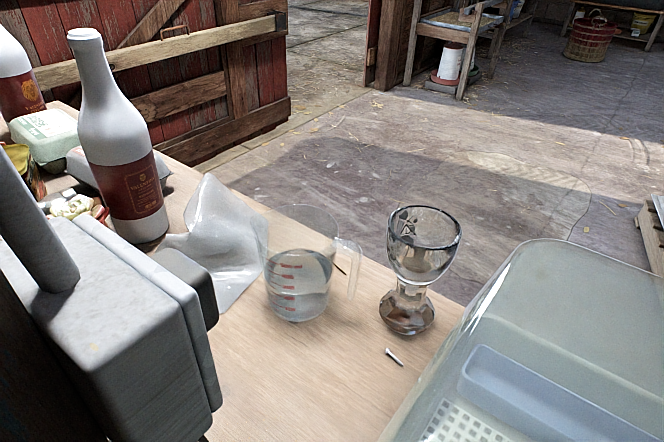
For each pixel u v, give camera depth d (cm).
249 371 45.6
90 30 47.7
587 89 366.9
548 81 380.5
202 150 232.6
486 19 347.5
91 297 15.4
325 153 260.4
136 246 61.1
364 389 44.4
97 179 54.9
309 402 43.0
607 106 336.7
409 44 340.1
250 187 227.5
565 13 548.5
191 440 19.5
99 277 16.2
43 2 150.4
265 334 49.5
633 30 480.1
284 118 281.4
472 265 183.7
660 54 463.6
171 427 17.8
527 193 231.1
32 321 14.8
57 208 53.5
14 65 76.0
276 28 229.2
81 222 19.3
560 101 342.2
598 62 432.3
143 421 16.2
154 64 193.1
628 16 511.9
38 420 16.5
